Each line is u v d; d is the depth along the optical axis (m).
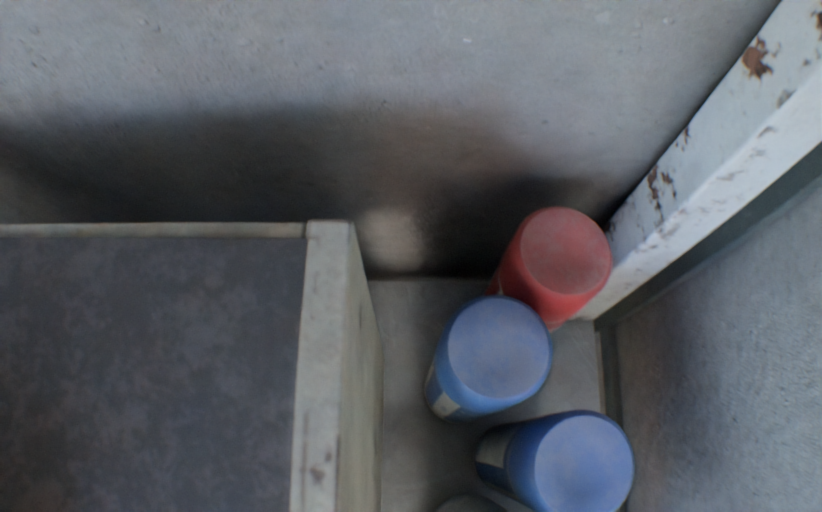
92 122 0.254
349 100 0.248
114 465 0.144
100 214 0.371
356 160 0.303
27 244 0.173
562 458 0.235
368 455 0.259
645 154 0.286
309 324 0.164
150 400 0.153
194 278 0.169
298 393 0.156
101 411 0.150
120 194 0.339
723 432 0.346
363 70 0.227
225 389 0.155
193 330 0.162
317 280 0.170
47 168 0.298
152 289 0.167
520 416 0.433
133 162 0.298
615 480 0.230
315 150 0.293
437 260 0.465
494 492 0.408
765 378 0.301
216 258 0.172
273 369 0.158
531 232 0.280
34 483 0.139
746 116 0.183
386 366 0.448
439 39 0.207
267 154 0.296
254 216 0.379
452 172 0.316
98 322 0.162
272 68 0.223
